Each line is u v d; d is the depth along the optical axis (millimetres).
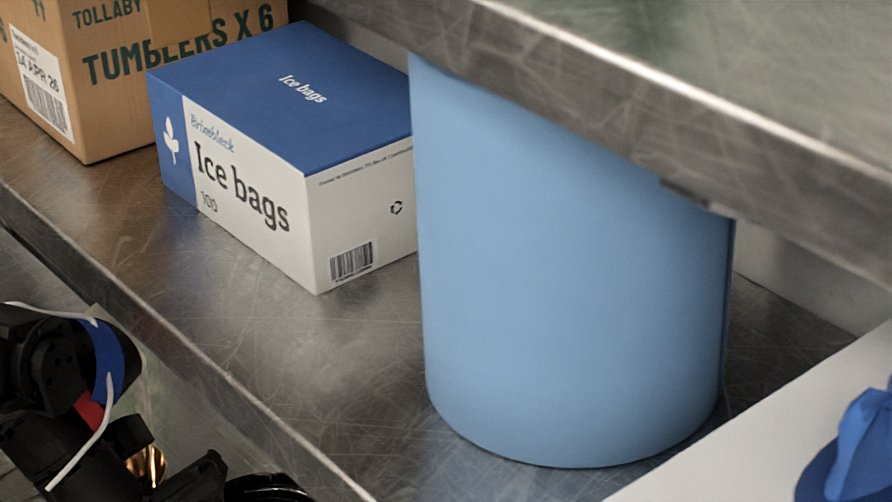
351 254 857
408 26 532
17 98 1064
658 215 649
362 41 1100
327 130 854
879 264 395
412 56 663
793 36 454
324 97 890
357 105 880
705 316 702
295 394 776
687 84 431
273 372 793
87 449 1060
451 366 723
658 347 688
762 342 799
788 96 420
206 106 886
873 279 399
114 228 928
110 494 1071
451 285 695
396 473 720
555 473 715
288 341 817
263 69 927
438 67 648
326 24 1133
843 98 418
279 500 1316
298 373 792
